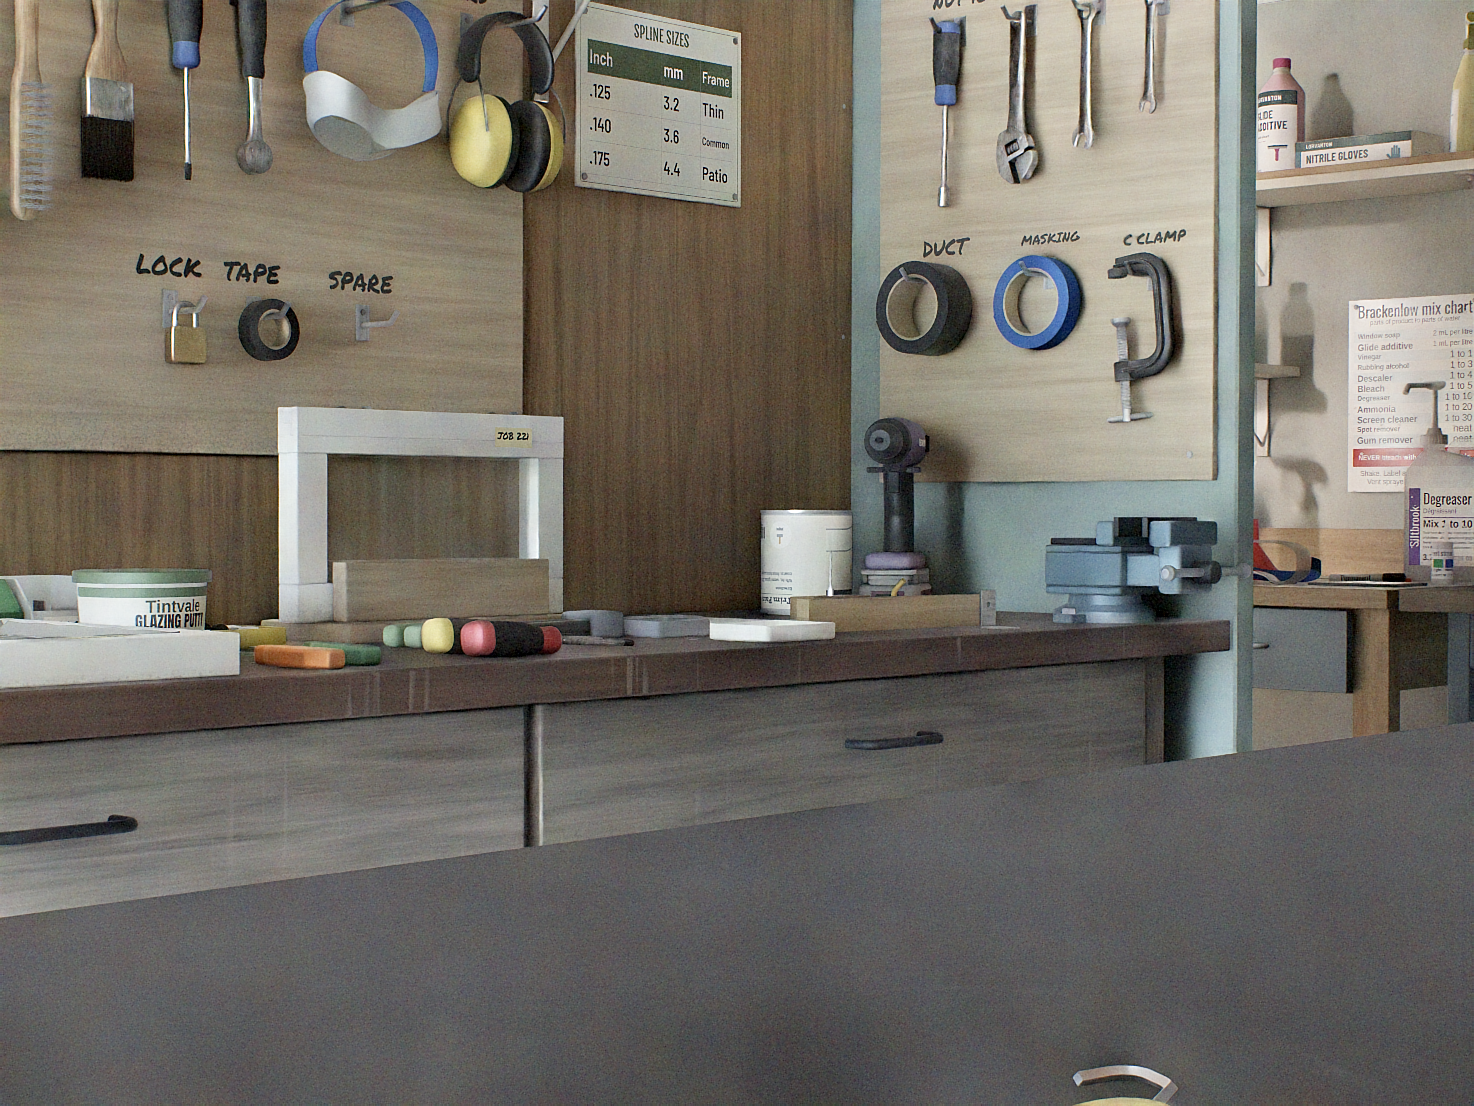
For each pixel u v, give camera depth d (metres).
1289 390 4.758
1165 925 0.343
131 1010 0.283
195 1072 0.252
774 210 3.113
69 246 2.362
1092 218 2.954
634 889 0.374
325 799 1.929
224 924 0.342
